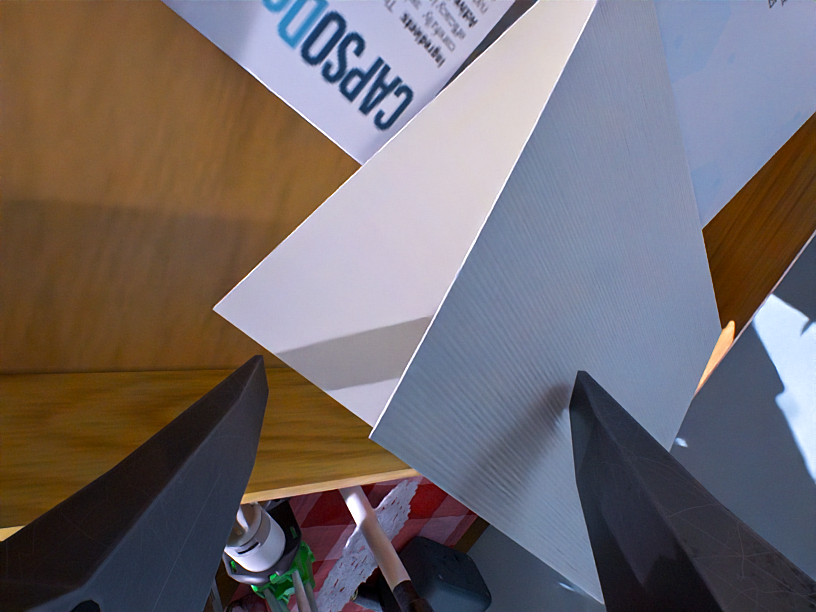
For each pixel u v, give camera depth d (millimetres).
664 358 169
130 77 114
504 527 111
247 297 108
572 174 102
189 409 100
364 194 109
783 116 166
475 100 111
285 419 161
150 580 82
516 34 108
